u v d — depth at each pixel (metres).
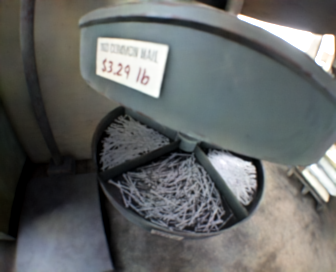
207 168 0.428
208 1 0.408
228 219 0.298
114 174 0.335
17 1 0.155
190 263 0.478
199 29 0.060
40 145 0.607
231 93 0.075
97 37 0.097
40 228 0.365
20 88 0.386
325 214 0.743
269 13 0.296
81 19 0.106
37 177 0.595
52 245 0.337
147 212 0.283
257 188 0.434
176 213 0.298
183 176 0.391
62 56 0.420
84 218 0.493
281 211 0.782
